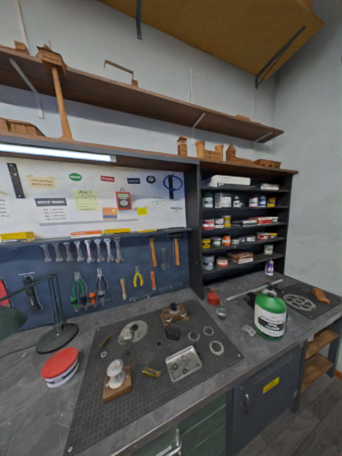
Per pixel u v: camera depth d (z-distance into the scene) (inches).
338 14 30.97
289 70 40.55
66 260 28.87
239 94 39.94
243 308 32.36
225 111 39.05
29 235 24.84
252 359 21.49
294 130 41.20
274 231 49.33
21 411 16.57
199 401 16.96
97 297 32.31
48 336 25.95
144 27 28.96
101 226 31.04
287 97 41.82
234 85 38.90
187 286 41.65
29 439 14.47
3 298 16.35
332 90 33.20
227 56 35.53
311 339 34.36
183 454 18.19
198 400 17.09
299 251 43.88
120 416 15.84
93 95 25.27
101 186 29.89
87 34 25.79
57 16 23.99
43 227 27.18
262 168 35.52
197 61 34.09
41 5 23.11
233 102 39.59
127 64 28.80
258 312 25.25
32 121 24.74
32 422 15.66
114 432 14.71
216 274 46.51
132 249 33.74
